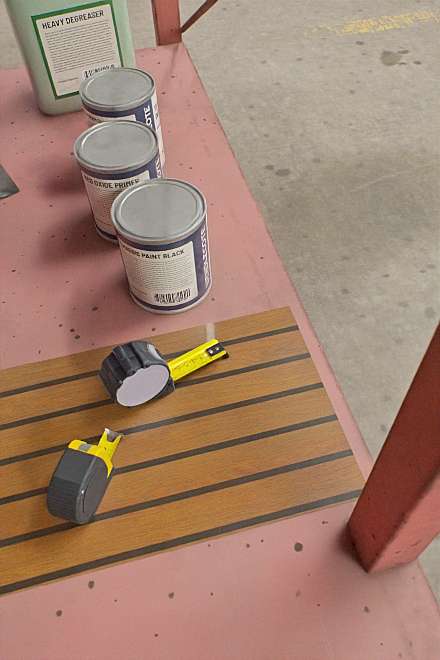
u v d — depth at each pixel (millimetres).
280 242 1052
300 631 476
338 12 1634
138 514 542
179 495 552
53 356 662
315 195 1132
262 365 643
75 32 887
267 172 1184
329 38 1539
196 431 594
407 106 1320
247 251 759
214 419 602
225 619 483
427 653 463
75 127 957
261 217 800
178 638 476
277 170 1187
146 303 690
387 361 880
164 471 568
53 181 867
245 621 482
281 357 649
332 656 464
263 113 1322
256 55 1494
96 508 539
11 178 876
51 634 481
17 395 630
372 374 866
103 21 893
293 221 1087
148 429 598
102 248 772
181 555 517
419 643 467
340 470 562
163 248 605
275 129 1280
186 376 637
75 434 597
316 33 1559
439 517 400
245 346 661
